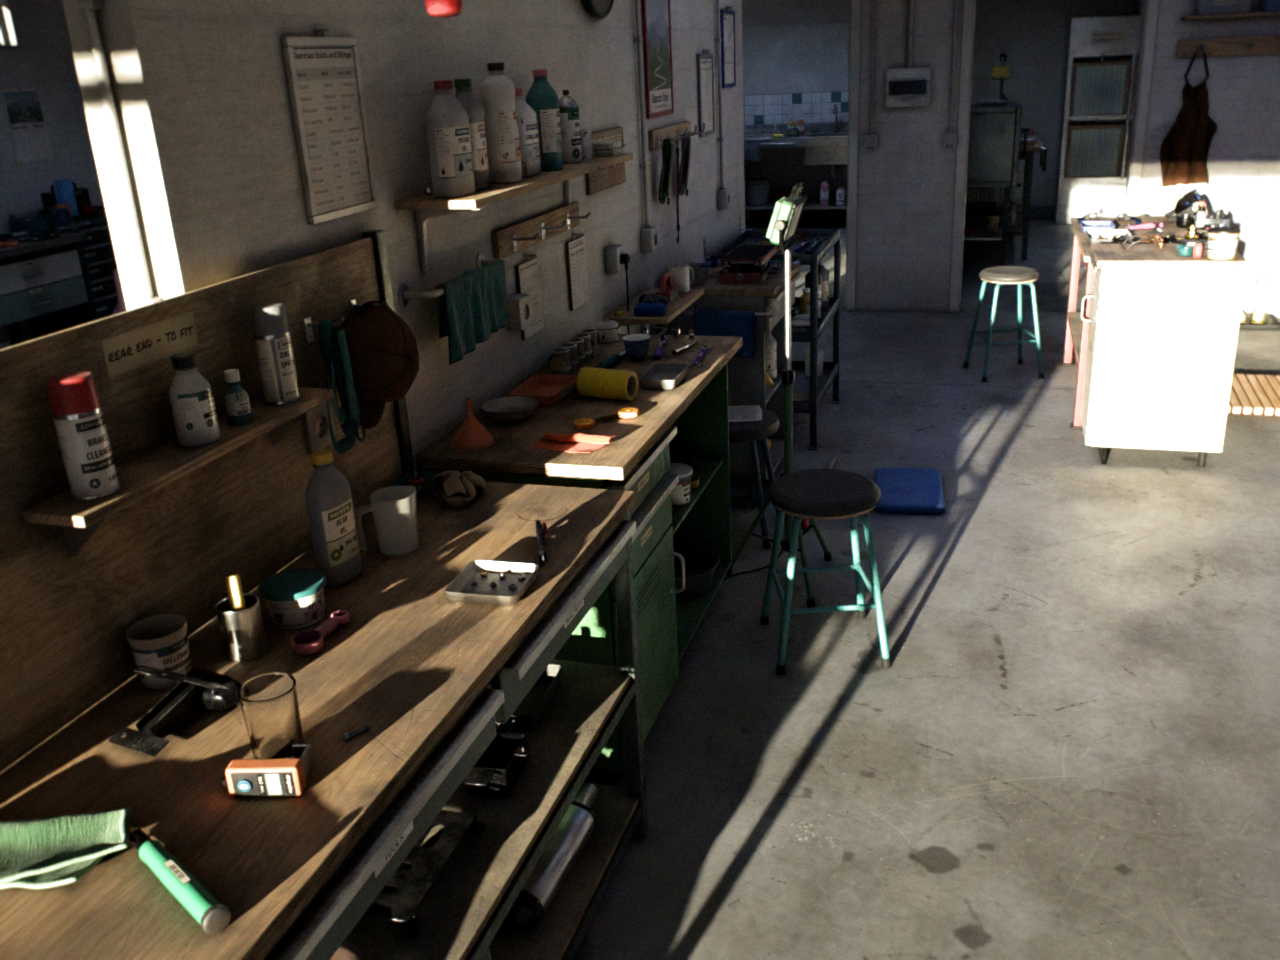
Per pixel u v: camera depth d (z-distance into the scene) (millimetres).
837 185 11719
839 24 11175
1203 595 3603
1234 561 3822
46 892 1254
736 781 2801
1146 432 4647
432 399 2623
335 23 2158
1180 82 6712
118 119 1724
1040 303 7689
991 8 10732
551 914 2226
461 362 2755
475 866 1890
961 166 7223
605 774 2745
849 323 7406
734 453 4404
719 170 5133
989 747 2884
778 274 4417
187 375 1679
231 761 1405
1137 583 3704
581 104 3426
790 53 11405
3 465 1448
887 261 7579
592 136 3490
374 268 2281
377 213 2343
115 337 1619
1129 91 10334
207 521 1835
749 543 4158
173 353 1735
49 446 1517
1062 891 2385
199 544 1820
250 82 1926
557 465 2454
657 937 2317
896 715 3043
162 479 1585
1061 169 10729
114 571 1645
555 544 2093
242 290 1886
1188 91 6681
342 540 1949
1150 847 2501
